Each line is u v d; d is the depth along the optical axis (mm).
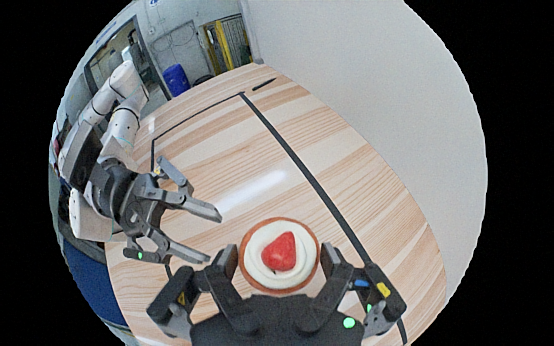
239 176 481
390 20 134
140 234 152
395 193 374
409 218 328
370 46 255
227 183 475
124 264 367
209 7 1364
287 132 540
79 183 82
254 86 732
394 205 359
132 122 323
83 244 508
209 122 637
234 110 650
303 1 300
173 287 75
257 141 539
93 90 1109
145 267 364
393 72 247
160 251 135
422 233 293
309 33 412
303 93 647
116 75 242
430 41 67
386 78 279
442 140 194
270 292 123
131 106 315
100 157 149
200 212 153
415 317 146
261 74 797
